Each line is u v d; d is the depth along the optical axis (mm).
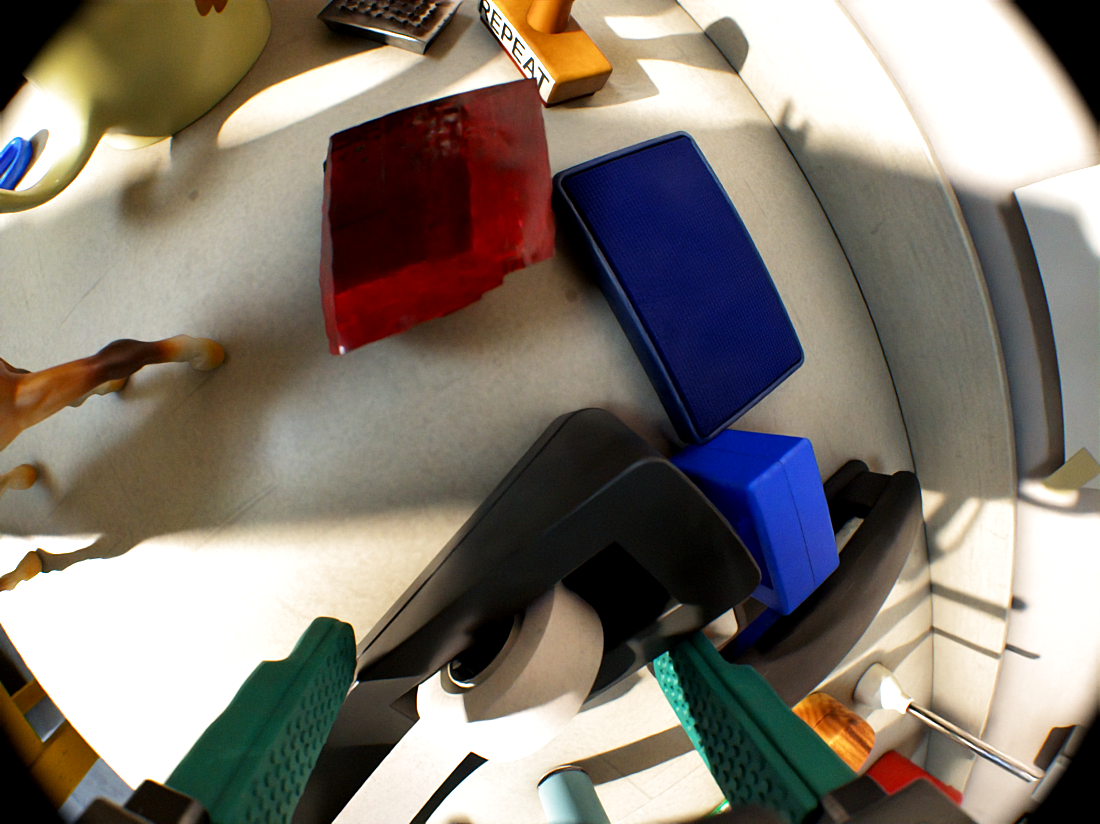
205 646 116
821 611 113
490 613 95
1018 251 98
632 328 139
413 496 134
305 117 117
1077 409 90
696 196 140
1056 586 121
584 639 94
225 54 90
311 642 85
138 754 102
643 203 135
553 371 144
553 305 142
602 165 131
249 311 118
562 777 145
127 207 100
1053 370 102
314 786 80
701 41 154
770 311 149
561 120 140
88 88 55
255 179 114
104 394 97
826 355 175
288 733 57
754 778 56
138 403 108
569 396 145
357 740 95
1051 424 111
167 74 75
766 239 164
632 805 165
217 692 116
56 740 104
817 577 115
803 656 107
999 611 159
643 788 165
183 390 113
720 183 143
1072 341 84
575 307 144
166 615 111
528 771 149
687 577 92
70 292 95
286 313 121
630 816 165
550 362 143
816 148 153
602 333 147
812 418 174
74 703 93
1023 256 97
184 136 104
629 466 84
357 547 130
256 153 113
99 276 99
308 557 126
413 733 90
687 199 139
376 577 132
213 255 113
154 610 110
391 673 99
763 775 54
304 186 119
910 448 199
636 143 147
